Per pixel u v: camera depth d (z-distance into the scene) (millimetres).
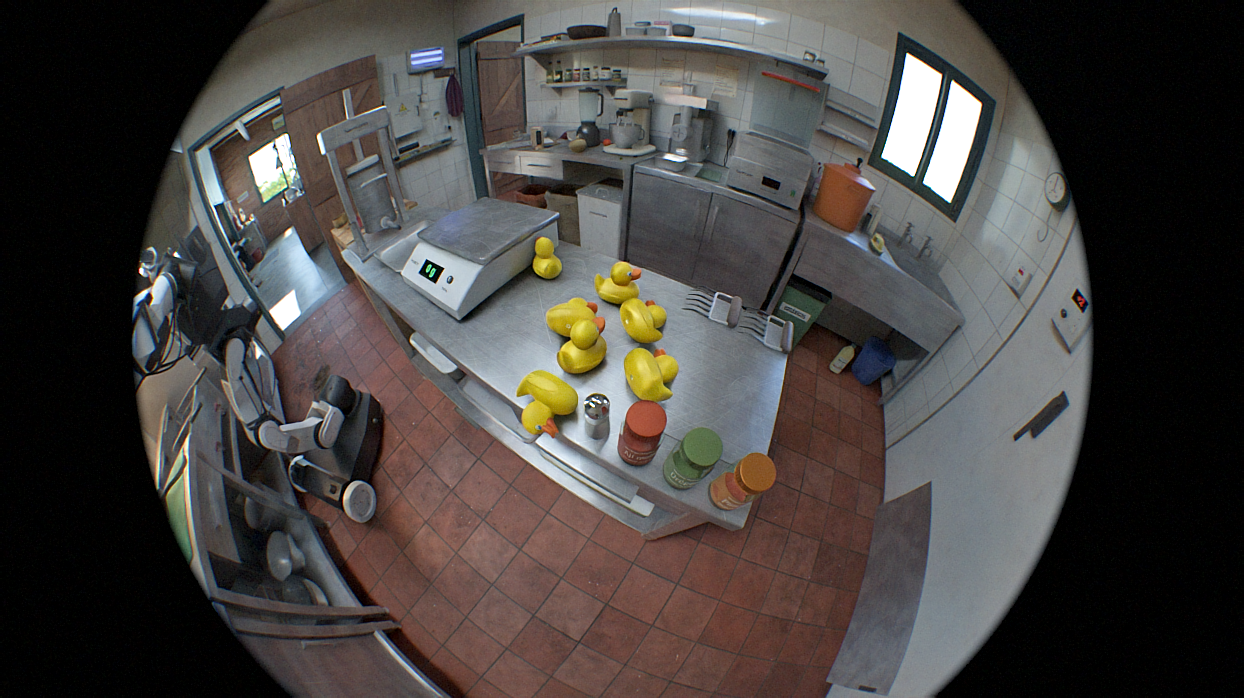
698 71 1230
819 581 763
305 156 1085
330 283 2074
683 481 309
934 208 873
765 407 439
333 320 1715
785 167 1005
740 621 707
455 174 2681
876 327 1594
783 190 1081
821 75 774
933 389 916
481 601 742
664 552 947
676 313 584
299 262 2474
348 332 1636
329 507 826
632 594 825
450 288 527
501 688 471
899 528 686
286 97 611
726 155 1543
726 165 1589
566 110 1833
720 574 867
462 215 651
